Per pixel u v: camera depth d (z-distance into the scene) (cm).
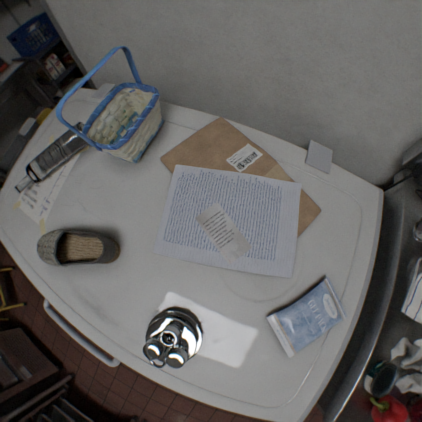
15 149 125.4
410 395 19.3
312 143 45.2
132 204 41.7
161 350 25.5
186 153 44.8
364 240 37.4
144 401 87.5
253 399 27.5
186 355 26.1
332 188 41.6
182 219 40.0
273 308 34.2
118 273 37.0
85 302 34.8
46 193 43.6
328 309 30.9
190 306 34.8
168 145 46.3
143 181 43.4
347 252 36.8
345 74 28.6
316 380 27.9
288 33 26.8
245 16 26.8
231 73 42.7
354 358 29.1
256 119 54.9
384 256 37.2
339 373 30.1
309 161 43.5
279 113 48.5
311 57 29.4
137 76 35.9
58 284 35.9
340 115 38.5
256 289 35.5
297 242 38.1
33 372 64.4
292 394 27.3
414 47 15.1
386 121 31.5
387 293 30.6
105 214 41.2
